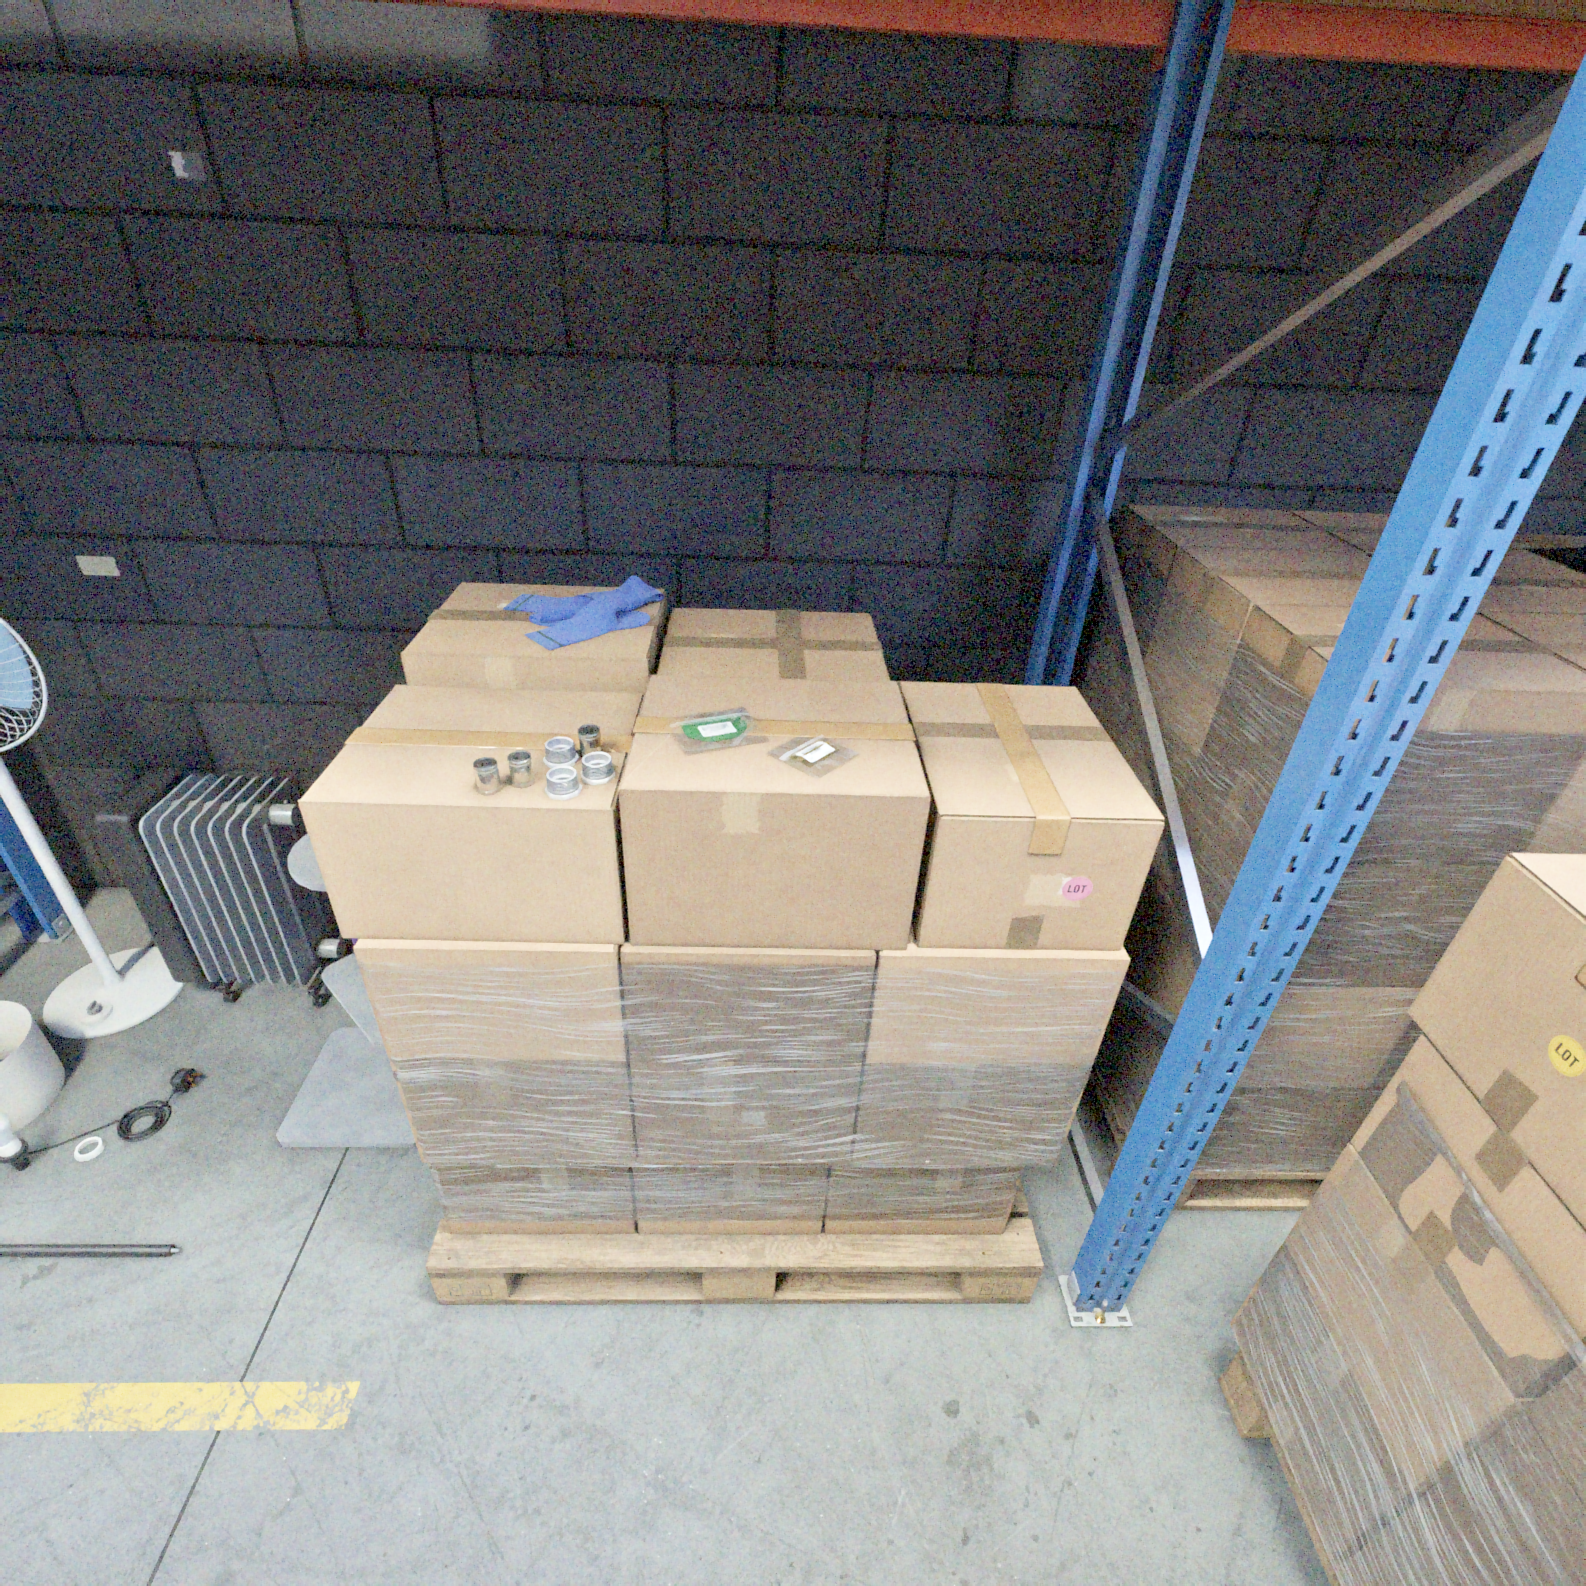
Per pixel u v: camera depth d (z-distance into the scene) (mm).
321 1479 1466
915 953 1281
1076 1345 1696
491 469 2039
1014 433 2021
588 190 1745
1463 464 836
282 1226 1827
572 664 1450
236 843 2034
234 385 1927
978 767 1264
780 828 1156
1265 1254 1867
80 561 2136
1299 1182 1991
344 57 1623
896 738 1254
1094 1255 1660
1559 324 778
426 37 1611
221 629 2242
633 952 1260
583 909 1230
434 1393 1580
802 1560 1404
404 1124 2023
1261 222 1801
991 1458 1532
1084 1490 1499
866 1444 1542
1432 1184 1141
